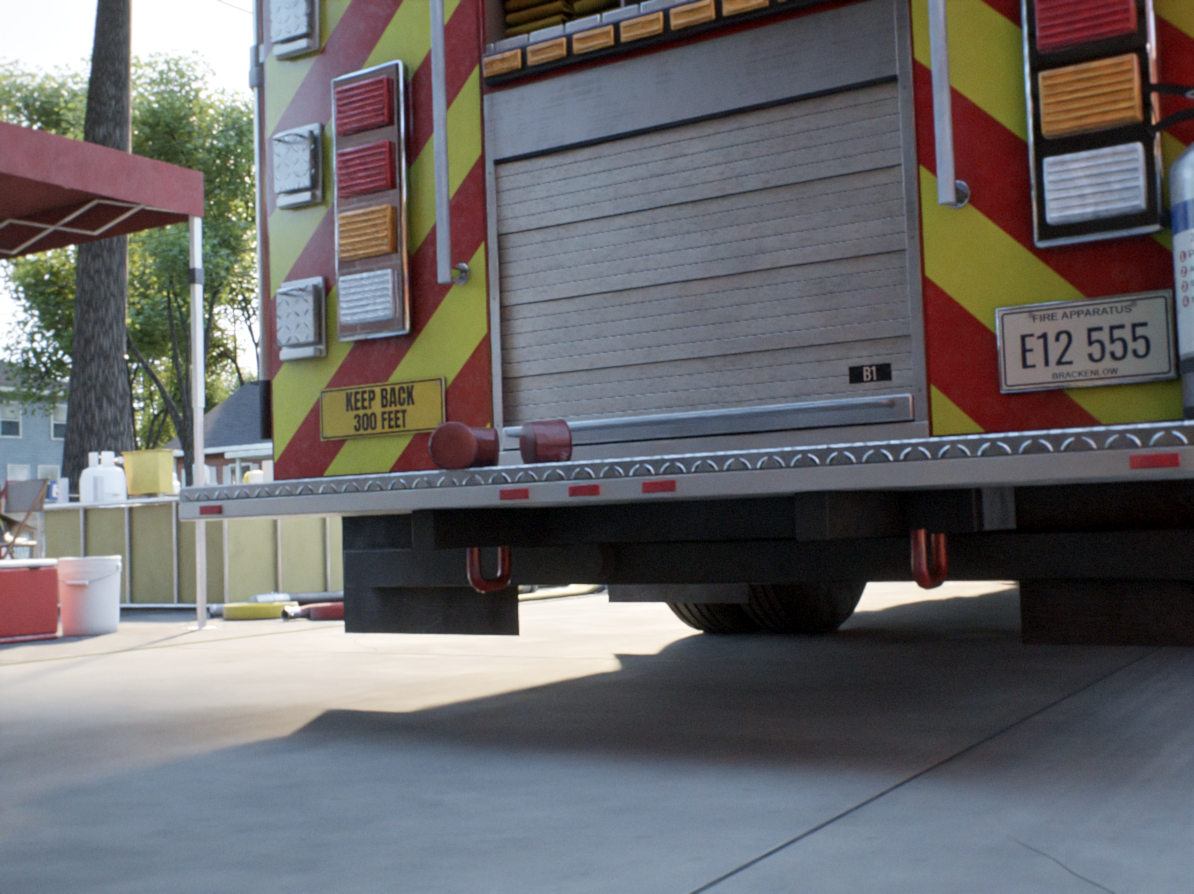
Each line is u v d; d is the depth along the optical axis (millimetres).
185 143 35530
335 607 7022
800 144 2808
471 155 3253
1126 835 1809
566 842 1881
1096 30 2445
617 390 3044
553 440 2750
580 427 3003
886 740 2643
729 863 1734
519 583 3300
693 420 2856
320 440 3483
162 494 13867
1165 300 2407
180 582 8589
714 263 2912
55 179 6136
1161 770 2246
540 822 2015
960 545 2730
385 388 3365
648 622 6061
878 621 5653
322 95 3517
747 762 2456
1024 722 2809
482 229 3229
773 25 2844
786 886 1616
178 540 8611
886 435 2684
